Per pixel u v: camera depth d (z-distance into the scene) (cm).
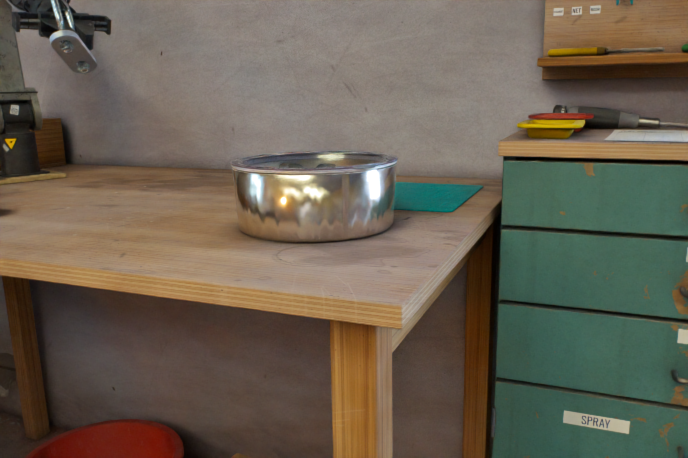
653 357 86.0
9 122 129.4
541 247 88.8
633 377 87.6
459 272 127.7
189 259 67.0
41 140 152.4
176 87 145.1
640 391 87.7
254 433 158.0
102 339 171.9
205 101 142.8
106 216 91.4
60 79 158.3
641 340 86.2
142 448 160.8
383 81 125.4
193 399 163.5
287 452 155.1
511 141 87.1
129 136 153.5
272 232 73.4
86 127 158.2
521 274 90.7
